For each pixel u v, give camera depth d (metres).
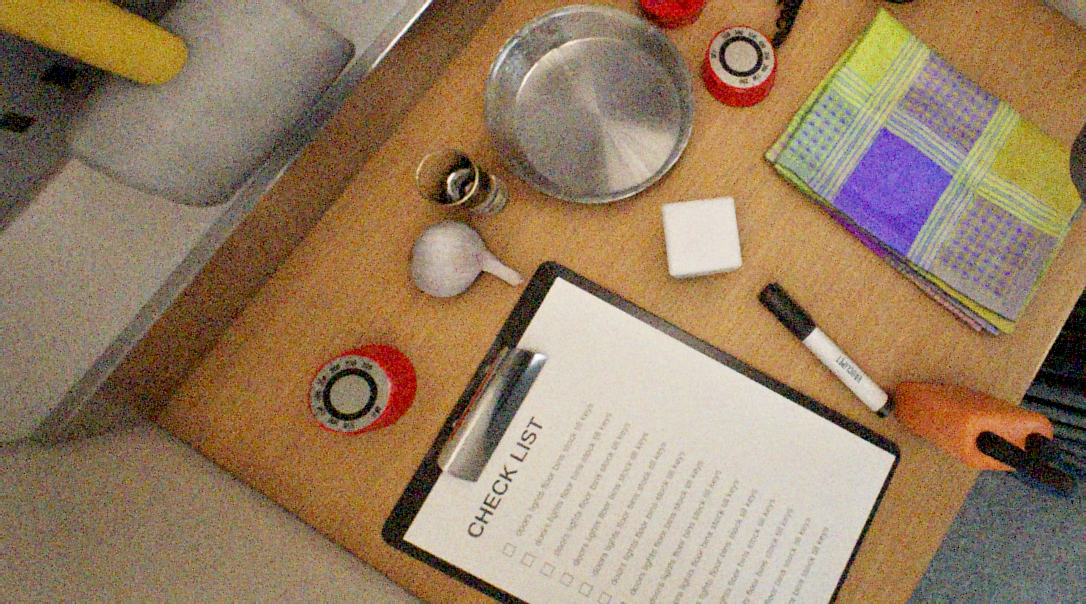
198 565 0.302
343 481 0.374
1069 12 0.468
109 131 0.207
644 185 0.378
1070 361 0.870
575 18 0.394
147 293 0.319
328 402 0.356
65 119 0.227
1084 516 1.312
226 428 0.371
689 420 0.397
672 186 0.421
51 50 0.210
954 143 0.435
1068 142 0.458
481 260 0.372
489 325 0.396
